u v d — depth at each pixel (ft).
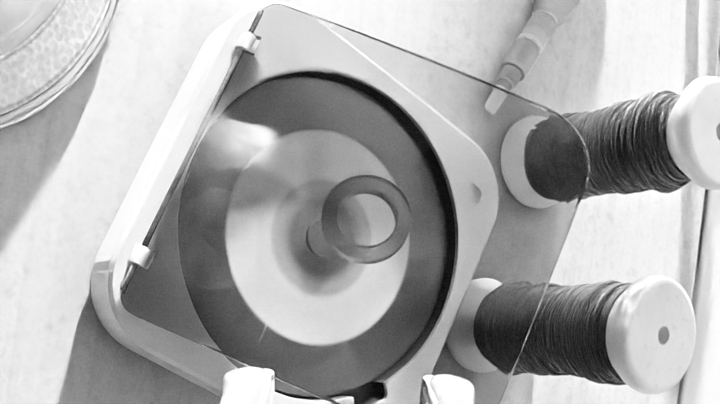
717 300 1.467
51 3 0.886
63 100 0.949
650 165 0.998
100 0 0.929
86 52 0.935
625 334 0.907
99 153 0.974
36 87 0.914
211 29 1.012
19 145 0.935
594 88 1.285
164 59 0.992
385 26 1.113
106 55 0.963
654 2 1.327
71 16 0.908
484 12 1.179
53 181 0.956
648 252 1.373
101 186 0.980
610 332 0.926
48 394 0.982
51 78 0.920
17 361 0.963
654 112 0.979
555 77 1.248
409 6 1.125
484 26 1.182
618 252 1.342
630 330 0.907
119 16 0.964
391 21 1.116
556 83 1.250
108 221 0.988
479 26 1.178
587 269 1.315
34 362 0.971
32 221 0.952
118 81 0.973
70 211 0.968
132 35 0.973
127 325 0.929
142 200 0.921
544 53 1.234
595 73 1.283
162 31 0.987
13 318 0.955
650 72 1.336
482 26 1.180
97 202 0.980
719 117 0.940
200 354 0.968
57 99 0.946
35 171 0.946
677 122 0.928
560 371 1.058
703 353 1.464
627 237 1.348
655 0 1.327
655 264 1.384
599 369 0.979
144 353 0.973
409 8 1.126
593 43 1.275
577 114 1.118
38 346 0.971
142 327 0.936
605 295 0.959
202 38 1.009
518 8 1.205
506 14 1.196
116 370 1.012
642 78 1.329
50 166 0.952
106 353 1.005
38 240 0.957
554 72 1.246
